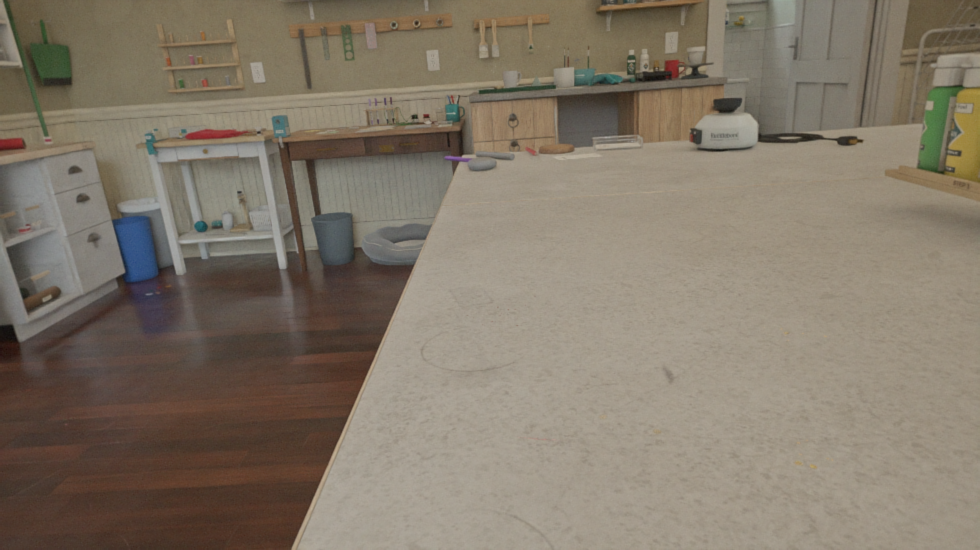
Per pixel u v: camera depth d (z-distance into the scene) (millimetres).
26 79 3511
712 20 3608
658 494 243
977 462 249
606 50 3684
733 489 243
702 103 3245
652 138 3304
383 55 3716
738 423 285
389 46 3700
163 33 3689
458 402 320
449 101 3729
